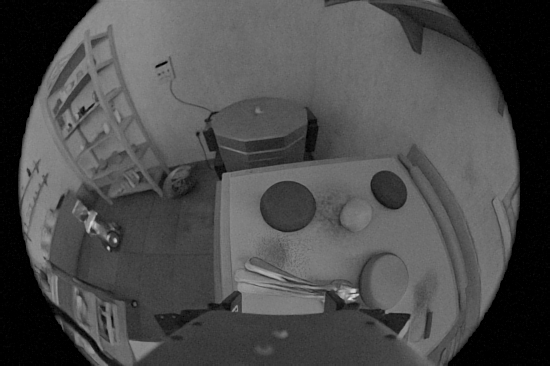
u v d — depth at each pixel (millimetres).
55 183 648
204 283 947
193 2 448
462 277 109
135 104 957
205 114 1256
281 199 265
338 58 702
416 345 72
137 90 867
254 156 732
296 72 1075
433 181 316
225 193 321
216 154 1044
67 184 957
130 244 1099
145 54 655
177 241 1155
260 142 675
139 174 1497
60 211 621
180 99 1083
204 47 794
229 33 747
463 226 180
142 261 1008
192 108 1179
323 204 291
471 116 114
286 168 357
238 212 290
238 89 1137
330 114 1040
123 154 1203
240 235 261
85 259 848
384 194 261
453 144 219
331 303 102
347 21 446
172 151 1479
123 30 353
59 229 543
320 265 220
